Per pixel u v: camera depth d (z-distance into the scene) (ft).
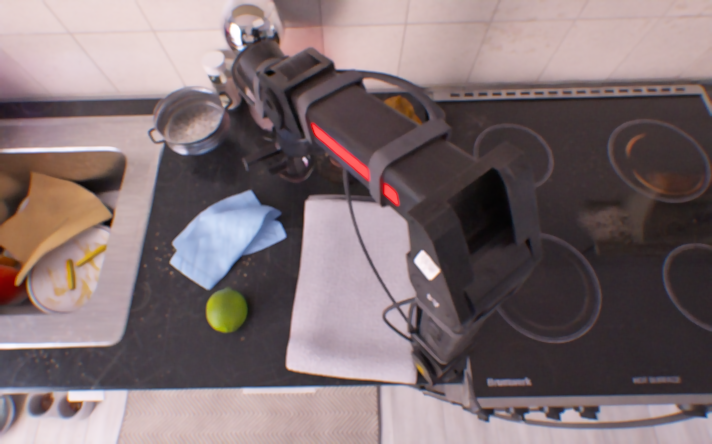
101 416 4.533
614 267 2.080
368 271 2.080
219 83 2.537
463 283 0.782
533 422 2.269
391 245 2.131
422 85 2.646
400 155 0.825
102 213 2.639
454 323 0.861
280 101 1.178
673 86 2.552
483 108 2.535
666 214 2.202
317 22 2.153
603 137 2.424
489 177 0.762
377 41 2.285
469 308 0.854
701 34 2.278
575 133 2.441
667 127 2.447
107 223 2.888
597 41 2.314
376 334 1.942
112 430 4.471
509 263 0.843
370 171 0.876
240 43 1.821
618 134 2.432
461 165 0.780
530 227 0.826
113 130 2.567
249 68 1.402
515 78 2.597
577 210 2.222
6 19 2.101
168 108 2.312
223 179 2.406
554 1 2.056
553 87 2.688
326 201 2.246
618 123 2.466
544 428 4.399
